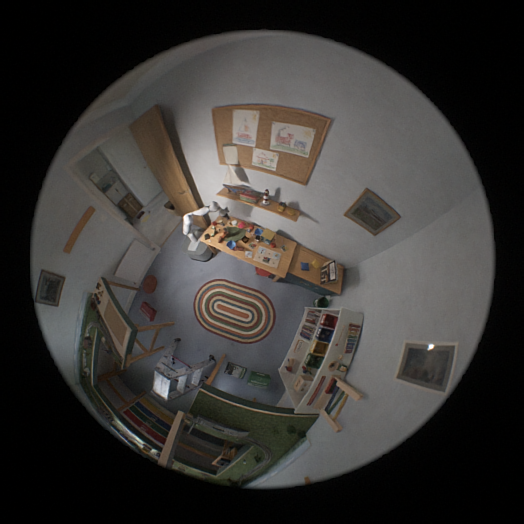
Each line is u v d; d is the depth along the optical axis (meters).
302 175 0.683
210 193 1.255
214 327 1.387
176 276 1.609
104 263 0.704
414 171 0.201
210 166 0.869
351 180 0.537
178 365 1.046
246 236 1.402
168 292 1.490
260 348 1.333
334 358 0.640
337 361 0.601
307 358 0.891
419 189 0.243
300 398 0.602
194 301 1.495
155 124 0.312
